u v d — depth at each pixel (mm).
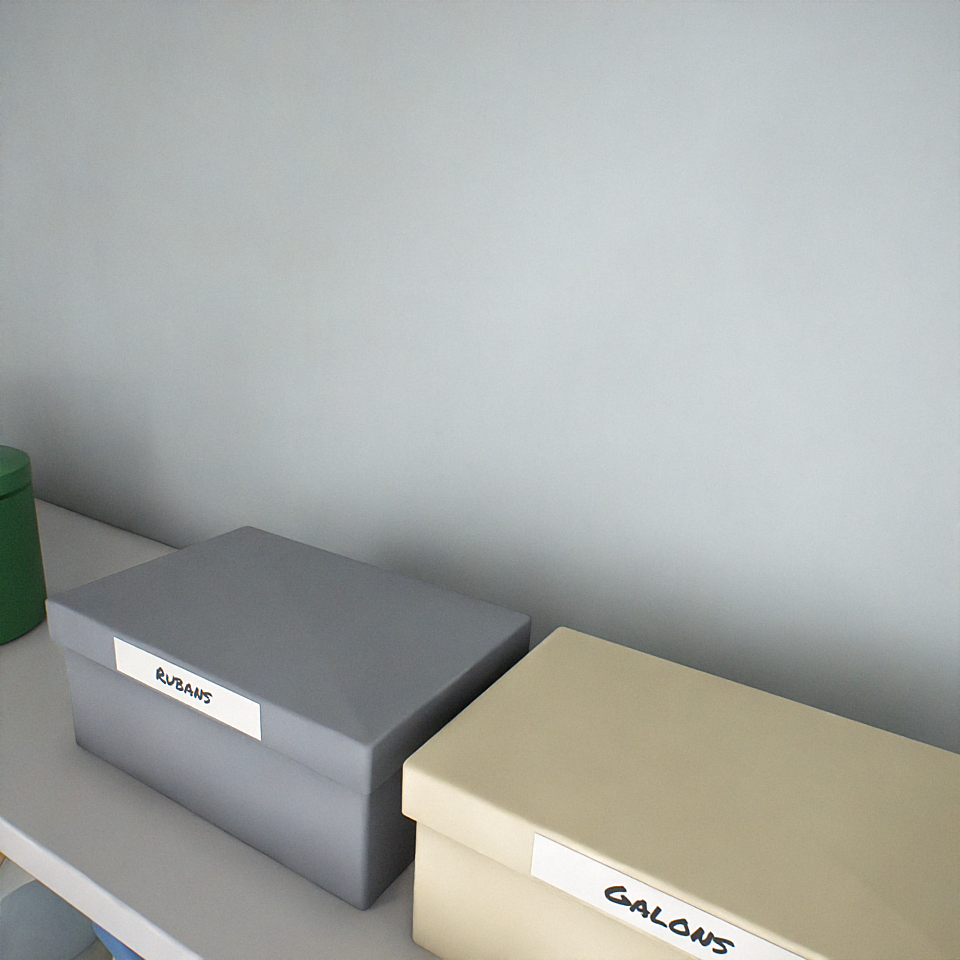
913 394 347
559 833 250
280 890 326
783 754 296
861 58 326
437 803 273
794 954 216
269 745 314
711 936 228
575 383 429
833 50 330
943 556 357
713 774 282
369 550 539
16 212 647
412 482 505
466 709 311
